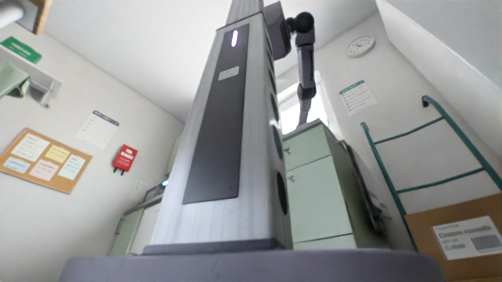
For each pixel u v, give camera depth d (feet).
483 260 1.616
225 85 1.295
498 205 1.703
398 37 4.450
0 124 5.095
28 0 1.323
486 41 2.356
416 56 3.998
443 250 1.833
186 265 0.500
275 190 0.791
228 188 0.792
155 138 8.808
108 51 7.518
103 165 6.758
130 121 8.210
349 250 0.419
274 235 0.642
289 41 3.113
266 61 1.402
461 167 3.034
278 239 0.675
